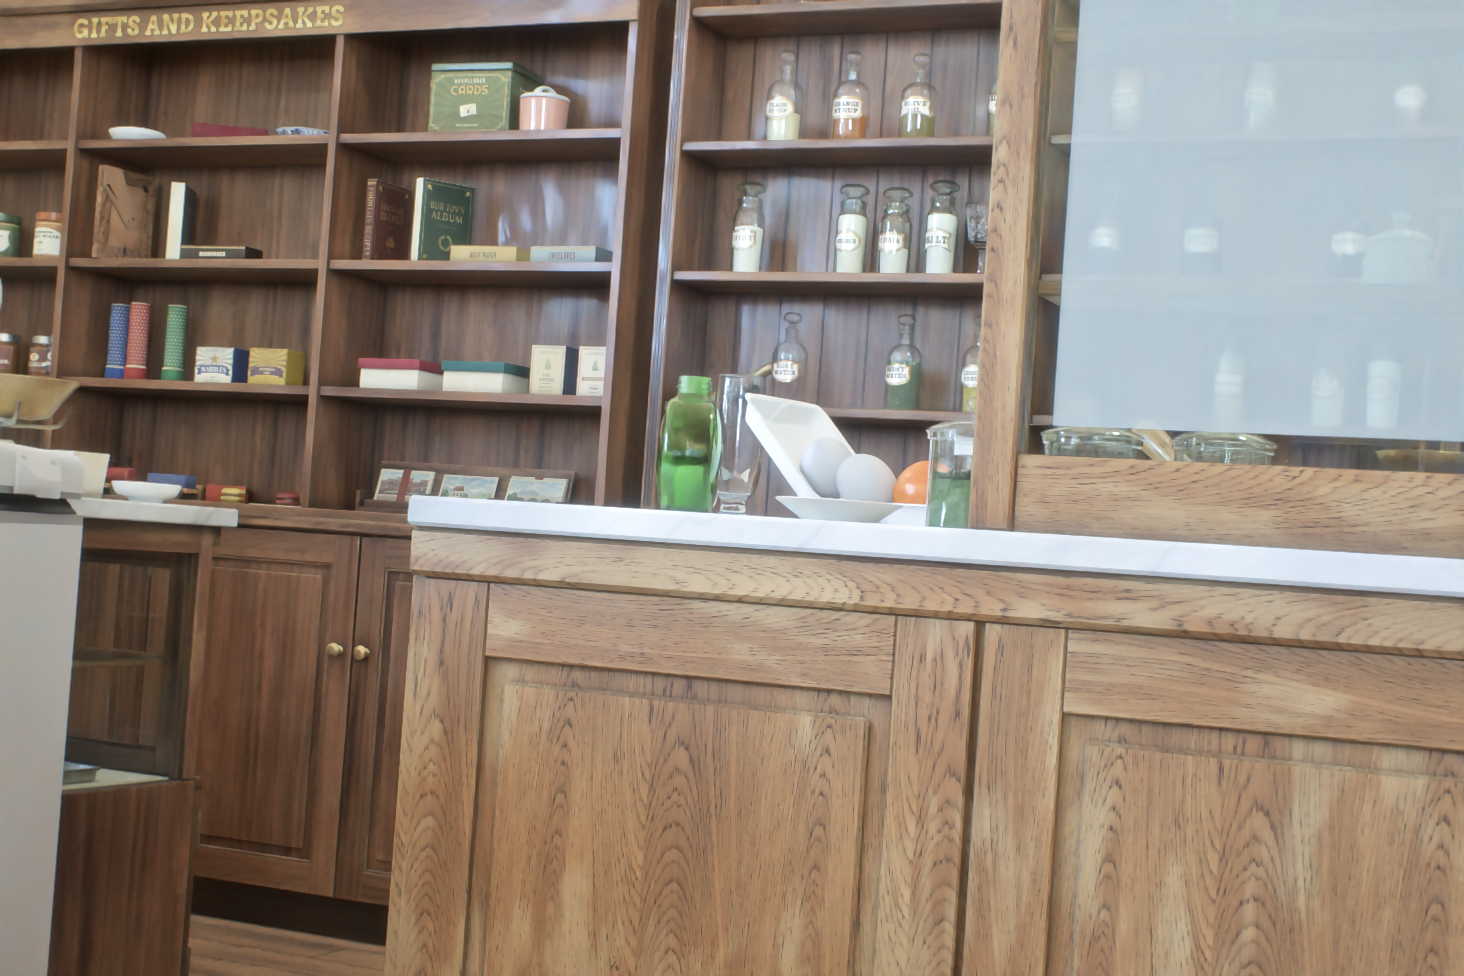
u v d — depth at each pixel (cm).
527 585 206.9
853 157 431.0
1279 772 176.5
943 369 429.6
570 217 467.9
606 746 202.5
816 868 193.0
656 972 199.0
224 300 505.6
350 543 452.4
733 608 197.7
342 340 471.5
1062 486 185.9
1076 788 184.2
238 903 466.2
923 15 423.5
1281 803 176.3
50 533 253.2
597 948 201.7
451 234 467.1
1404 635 171.8
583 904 202.6
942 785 188.2
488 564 207.6
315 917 457.7
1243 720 177.8
